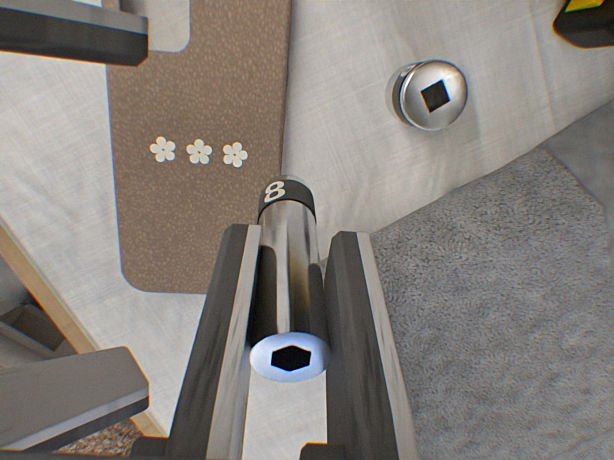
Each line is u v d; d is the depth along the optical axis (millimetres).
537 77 194
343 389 70
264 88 175
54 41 66
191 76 171
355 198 208
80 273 210
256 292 95
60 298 215
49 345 700
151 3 170
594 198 180
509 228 181
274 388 247
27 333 688
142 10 171
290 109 190
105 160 191
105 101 182
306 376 89
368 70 187
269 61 172
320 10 176
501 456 238
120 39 73
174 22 173
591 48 191
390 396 64
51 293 214
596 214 180
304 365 88
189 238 197
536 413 228
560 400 226
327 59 184
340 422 71
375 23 180
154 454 62
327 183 204
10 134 184
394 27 181
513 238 181
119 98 172
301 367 87
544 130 203
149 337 227
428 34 183
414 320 195
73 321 221
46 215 198
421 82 163
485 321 203
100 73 178
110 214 201
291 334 80
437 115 168
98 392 98
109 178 194
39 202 196
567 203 180
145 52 77
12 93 178
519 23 184
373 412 61
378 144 199
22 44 64
